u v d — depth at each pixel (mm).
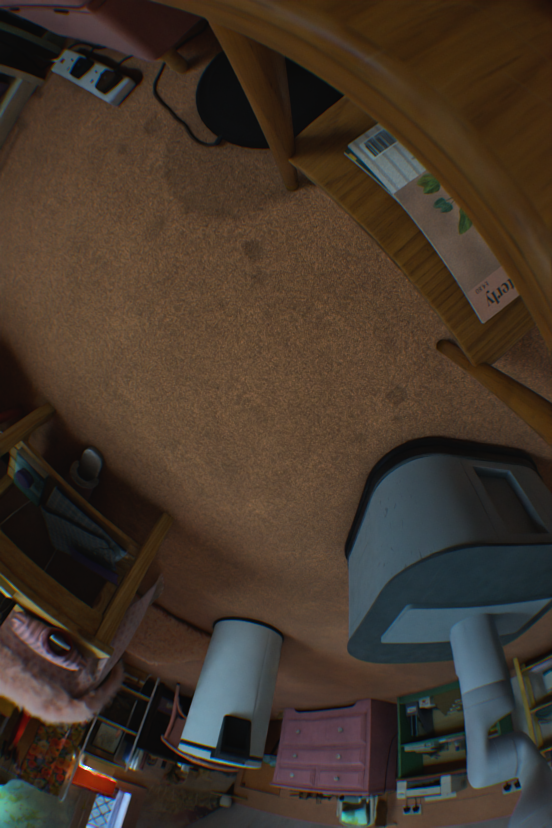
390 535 486
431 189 281
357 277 512
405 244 326
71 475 763
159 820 955
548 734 728
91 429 745
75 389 695
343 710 1629
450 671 1283
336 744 1386
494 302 327
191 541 885
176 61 302
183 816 1113
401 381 586
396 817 807
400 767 1043
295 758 1420
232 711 724
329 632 1067
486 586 403
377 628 482
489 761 186
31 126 379
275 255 512
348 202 314
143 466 772
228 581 961
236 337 589
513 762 165
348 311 541
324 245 495
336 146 282
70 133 403
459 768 857
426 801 828
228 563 910
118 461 779
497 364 539
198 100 365
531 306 56
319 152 289
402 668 1247
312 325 561
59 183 461
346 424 642
